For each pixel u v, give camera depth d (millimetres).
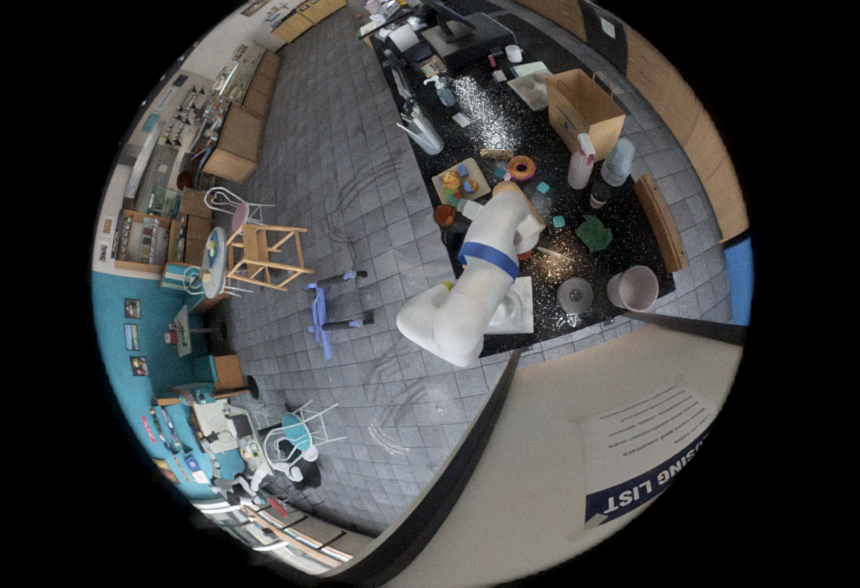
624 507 85
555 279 787
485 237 374
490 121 926
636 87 1077
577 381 509
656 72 655
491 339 861
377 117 2227
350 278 2143
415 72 1127
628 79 1103
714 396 117
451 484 238
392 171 2067
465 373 1657
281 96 3381
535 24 1549
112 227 1756
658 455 129
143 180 2544
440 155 1010
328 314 2222
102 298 1378
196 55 2496
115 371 1247
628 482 124
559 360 753
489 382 1580
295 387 2381
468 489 249
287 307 2498
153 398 1976
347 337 2107
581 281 720
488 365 1598
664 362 345
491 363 1590
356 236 2158
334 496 2089
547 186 811
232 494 1099
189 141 3723
